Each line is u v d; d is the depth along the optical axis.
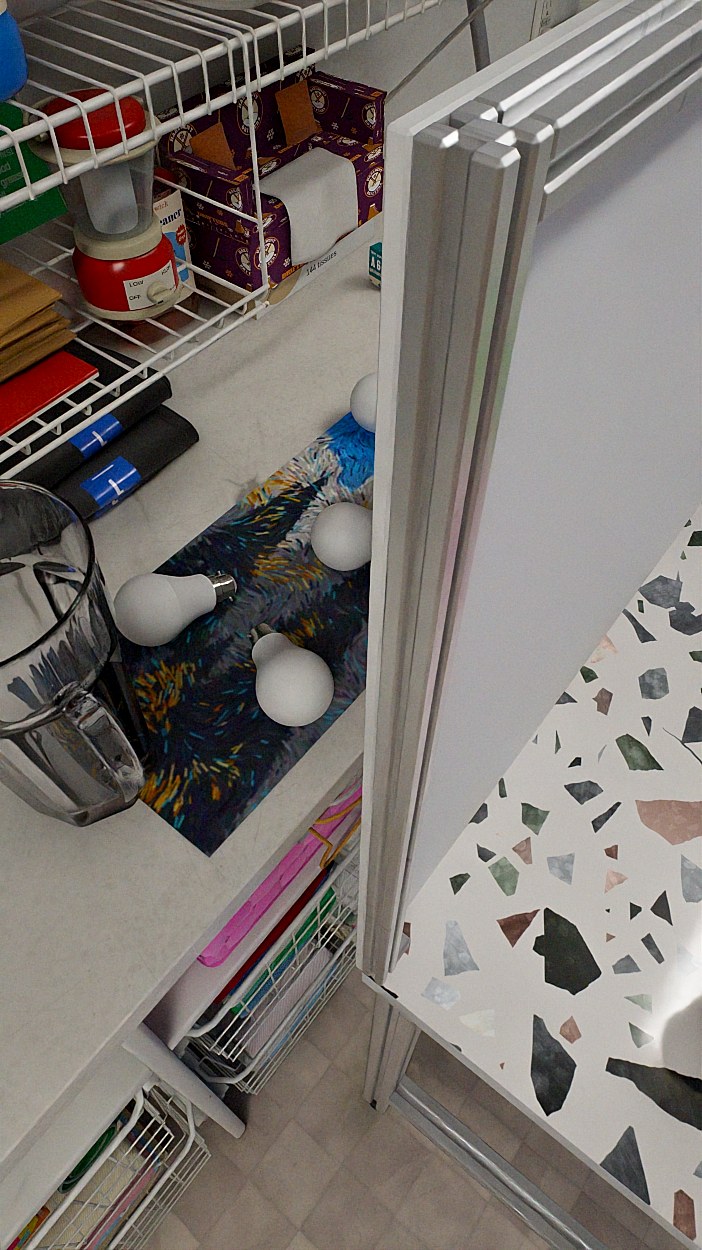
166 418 0.821
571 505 0.414
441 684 0.301
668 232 0.312
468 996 0.635
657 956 0.653
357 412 0.811
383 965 0.587
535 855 0.702
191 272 0.917
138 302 0.671
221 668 0.669
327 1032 1.367
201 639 0.687
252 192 0.852
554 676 0.688
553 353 0.276
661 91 0.192
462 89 0.162
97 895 0.560
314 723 0.639
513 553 0.368
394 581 0.252
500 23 1.285
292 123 0.962
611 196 0.246
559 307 0.258
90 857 0.576
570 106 0.157
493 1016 0.626
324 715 0.643
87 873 0.569
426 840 0.580
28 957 0.536
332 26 1.013
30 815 0.595
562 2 1.394
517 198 0.159
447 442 0.197
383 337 0.188
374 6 1.052
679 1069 0.605
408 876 0.466
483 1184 1.082
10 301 0.618
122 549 0.749
